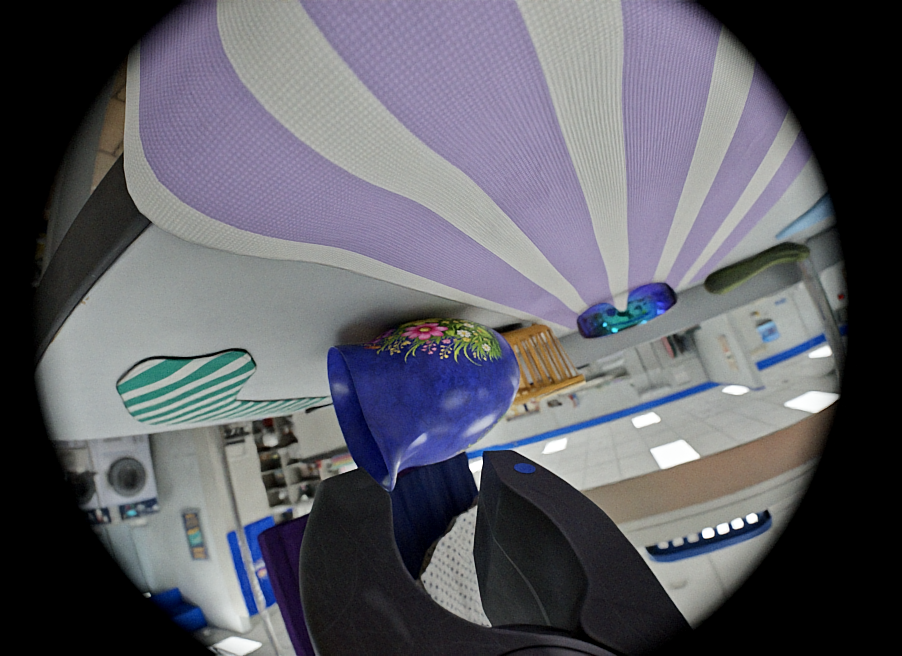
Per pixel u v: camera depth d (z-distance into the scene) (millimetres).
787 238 466
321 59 58
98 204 102
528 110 83
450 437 209
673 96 96
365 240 128
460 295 230
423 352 213
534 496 105
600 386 7668
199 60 62
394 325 258
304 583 74
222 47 59
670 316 659
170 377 199
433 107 71
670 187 162
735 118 116
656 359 7459
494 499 123
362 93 64
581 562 79
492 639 62
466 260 174
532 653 58
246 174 75
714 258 391
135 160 75
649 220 199
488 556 128
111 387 195
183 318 144
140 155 74
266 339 203
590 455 7307
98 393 197
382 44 57
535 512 101
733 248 370
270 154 72
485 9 54
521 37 60
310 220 99
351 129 71
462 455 703
